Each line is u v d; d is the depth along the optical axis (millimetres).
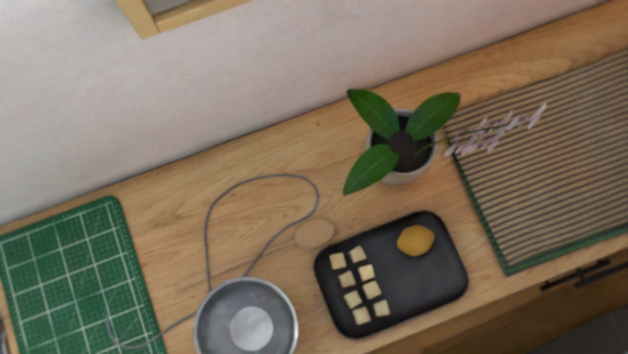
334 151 1071
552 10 1076
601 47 1113
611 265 1792
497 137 617
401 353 1739
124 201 1055
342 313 992
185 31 677
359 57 943
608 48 1112
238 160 1070
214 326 973
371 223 1036
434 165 1060
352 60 944
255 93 923
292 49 825
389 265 1010
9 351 1260
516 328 1751
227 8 621
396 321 979
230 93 887
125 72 713
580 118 1065
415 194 1047
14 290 1016
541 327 1750
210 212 1047
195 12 605
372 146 959
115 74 709
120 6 549
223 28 702
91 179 1007
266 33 753
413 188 1050
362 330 980
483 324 1756
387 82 1109
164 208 1050
